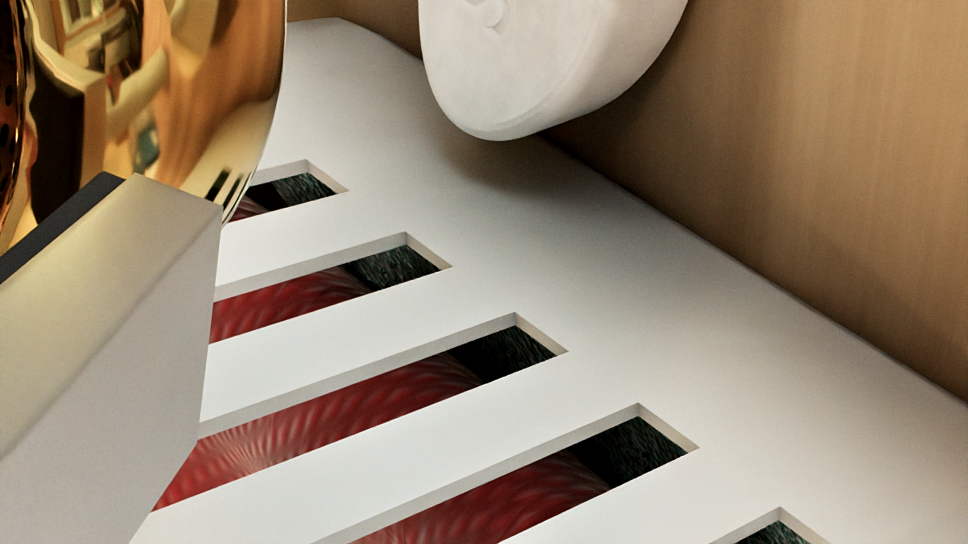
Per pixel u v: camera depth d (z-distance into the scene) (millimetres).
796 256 301
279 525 229
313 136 330
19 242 89
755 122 293
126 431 92
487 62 298
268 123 114
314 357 264
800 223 296
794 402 270
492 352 370
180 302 94
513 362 365
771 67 283
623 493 244
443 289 287
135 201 94
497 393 262
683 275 301
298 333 270
